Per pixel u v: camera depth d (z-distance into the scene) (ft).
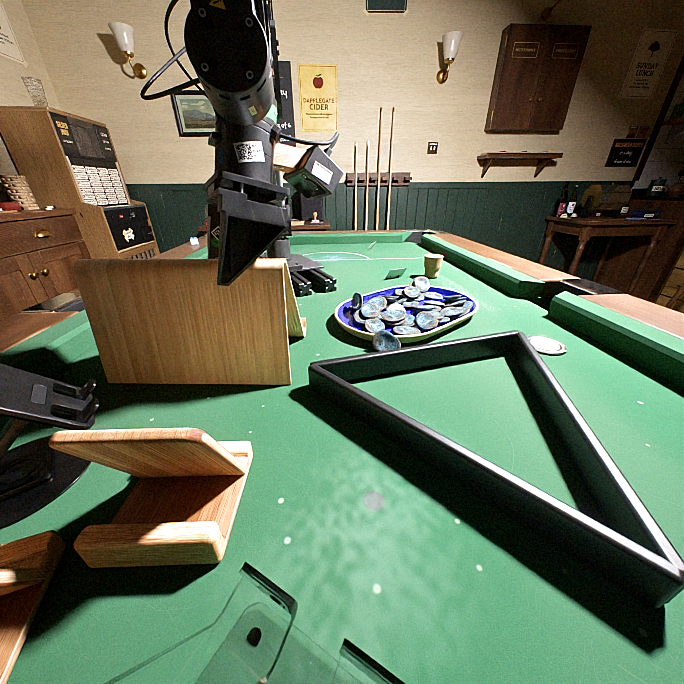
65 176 6.110
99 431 0.539
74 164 6.241
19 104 6.156
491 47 7.212
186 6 6.504
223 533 0.664
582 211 8.041
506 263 2.543
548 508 0.635
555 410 0.968
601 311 1.560
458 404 1.094
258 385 1.208
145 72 6.936
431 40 7.070
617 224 7.763
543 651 0.511
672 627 0.538
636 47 7.420
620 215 8.209
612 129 8.231
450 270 2.855
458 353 1.326
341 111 7.588
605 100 7.899
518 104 7.514
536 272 2.270
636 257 8.976
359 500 0.760
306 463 0.864
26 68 6.338
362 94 7.456
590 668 0.493
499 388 1.179
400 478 0.817
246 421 1.021
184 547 0.591
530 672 0.489
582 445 0.810
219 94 0.760
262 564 0.632
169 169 7.903
